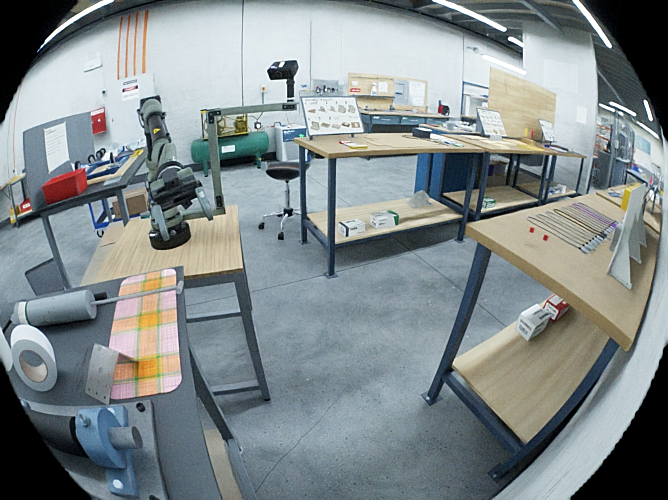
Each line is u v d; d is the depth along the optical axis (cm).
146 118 66.9
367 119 507.3
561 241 79.9
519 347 118.8
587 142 358.2
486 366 111.8
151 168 88.5
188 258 96.2
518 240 80.0
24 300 47.1
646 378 14.2
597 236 81.3
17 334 24.6
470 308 98.8
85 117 191.1
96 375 32.8
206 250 101.1
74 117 165.0
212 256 97.7
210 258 96.5
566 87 359.8
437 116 546.9
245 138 454.4
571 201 118.7
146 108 69.4
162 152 58.4
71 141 164.2
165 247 100.3
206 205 53.6
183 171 56.2
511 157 335.5
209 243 105.6
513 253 73.7
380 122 509.3
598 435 21.5
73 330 43.6
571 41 299.6
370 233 221.3
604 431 19.8
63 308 42.3
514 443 79.4
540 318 120.9
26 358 32.0
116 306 51.7
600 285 57.6
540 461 58.5
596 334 115.5
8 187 291.4
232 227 117.2
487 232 84.3
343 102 214.9
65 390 30.7
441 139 236.0
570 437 46.6
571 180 411.8
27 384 24.0
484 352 119.0
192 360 70.9
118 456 21.4
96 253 201.2
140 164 175.2
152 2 292.9
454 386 109.7
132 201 277.0
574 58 314.0
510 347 119.6
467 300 97.8
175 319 50.5
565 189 349.1
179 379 38.8
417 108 609.6
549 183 307.0
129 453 24.4
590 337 114.8
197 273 88.6
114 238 224.0
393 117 514.8
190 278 88.2
